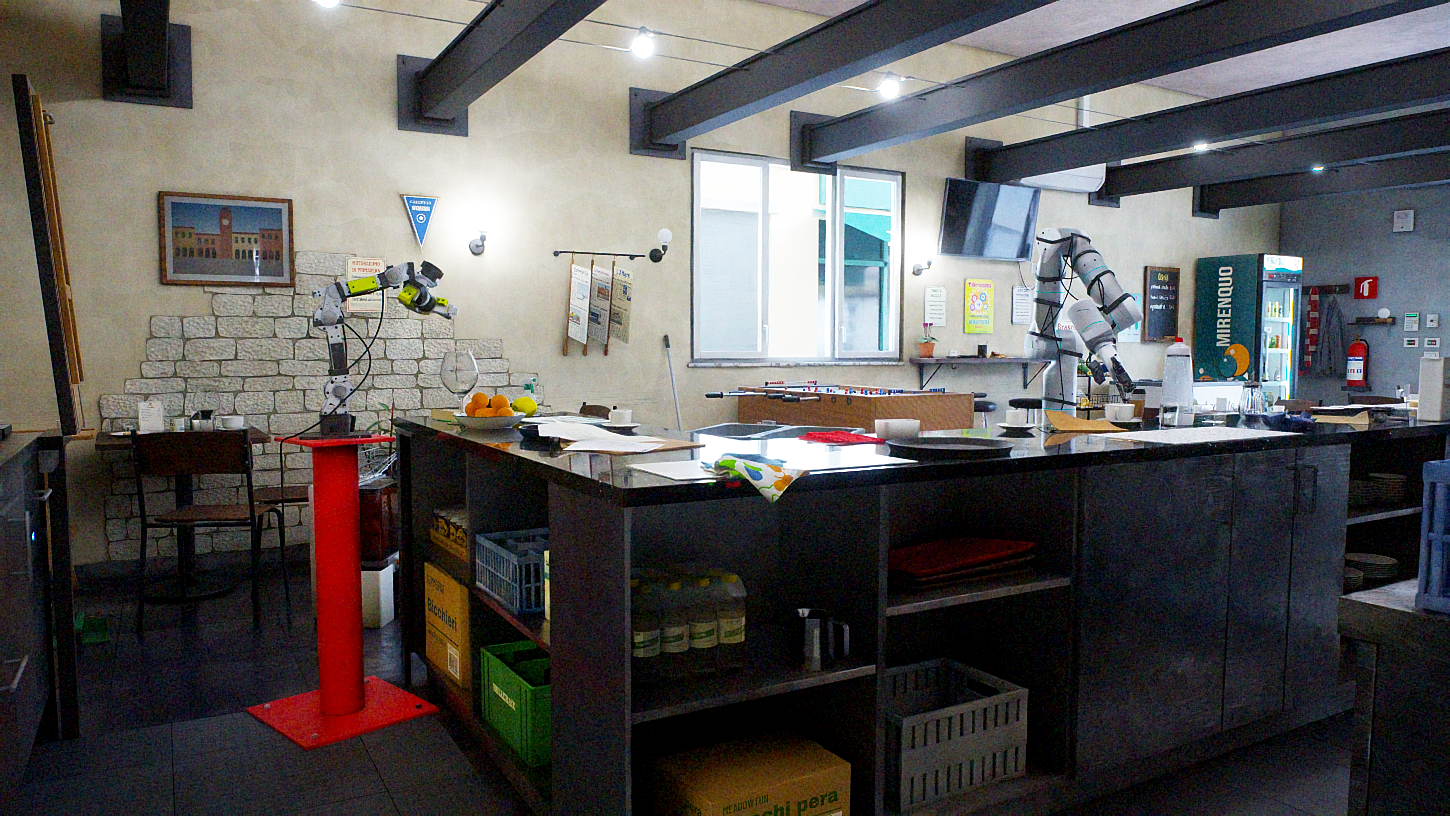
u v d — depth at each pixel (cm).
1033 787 237.0
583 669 197.8
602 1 356.5
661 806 212.0
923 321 738.4
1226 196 872.4
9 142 453.2
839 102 687.3
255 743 288.2
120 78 472.6
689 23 625.4
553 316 592.9
